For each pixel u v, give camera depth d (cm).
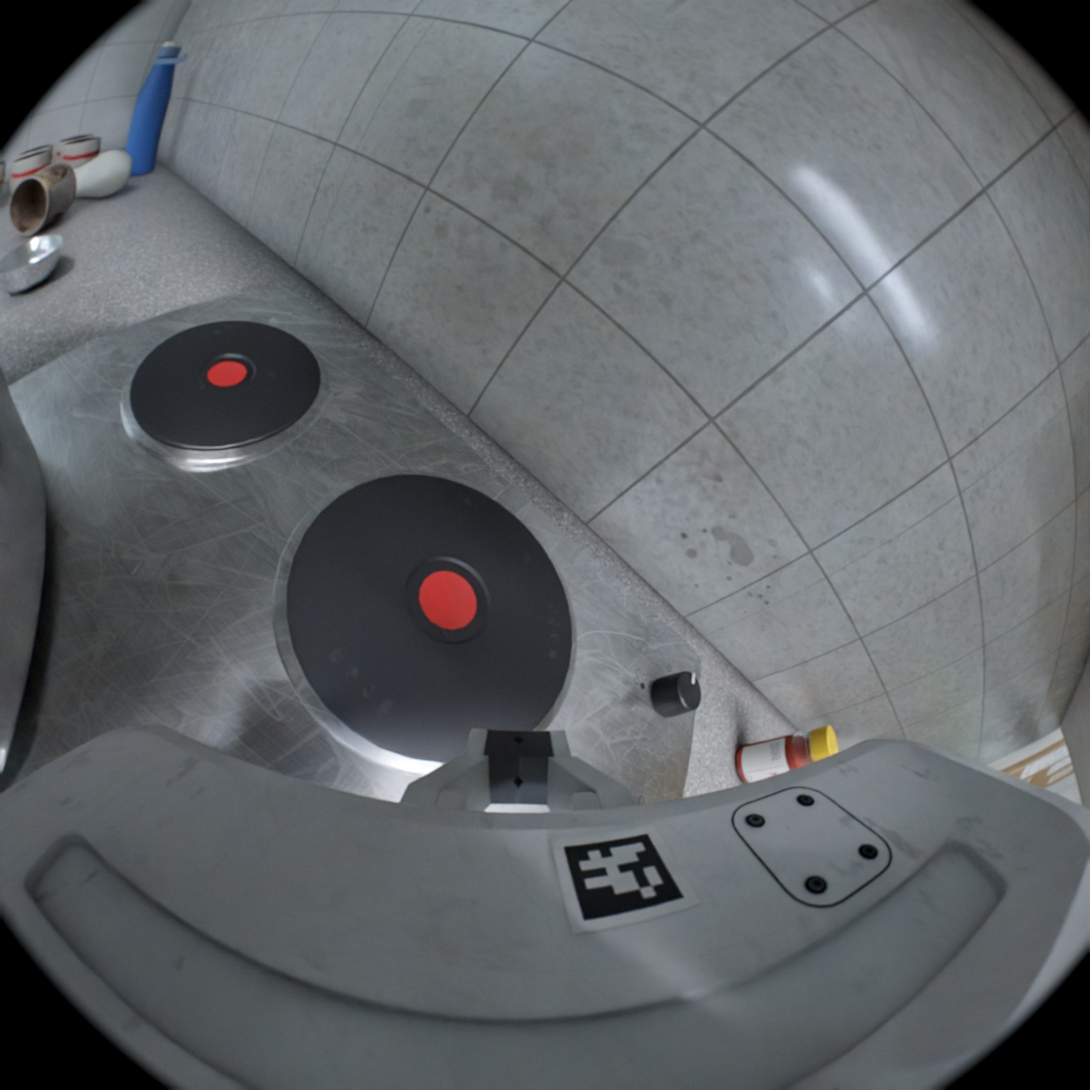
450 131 14.8
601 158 14.5
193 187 18.6
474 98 12.6
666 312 19.9
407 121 14.3
